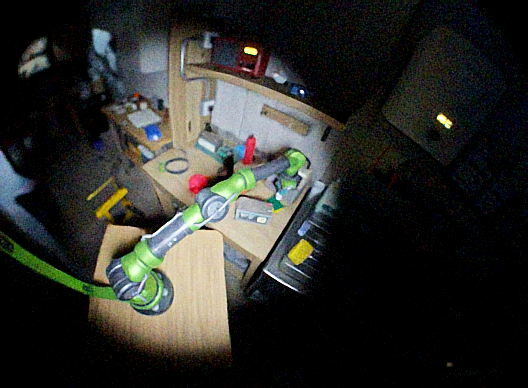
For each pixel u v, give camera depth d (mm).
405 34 349
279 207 826
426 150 397
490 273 591
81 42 1055
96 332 292
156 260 321
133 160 1437
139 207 1482
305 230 756
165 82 1046
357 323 553
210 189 403
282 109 820
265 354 1013
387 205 836
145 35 624
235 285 1329
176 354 366
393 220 873
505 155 326
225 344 437
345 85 606
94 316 321
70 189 1242
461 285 775
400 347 578
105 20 766
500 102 247
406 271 902
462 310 533
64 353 390
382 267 990
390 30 369
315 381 913
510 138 277
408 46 374
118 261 297
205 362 378
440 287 706
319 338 1178
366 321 554
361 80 560
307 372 961
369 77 535
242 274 1207
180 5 574
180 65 587
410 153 432
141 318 397
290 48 598
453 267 777
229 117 1005
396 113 401
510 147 292
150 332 380
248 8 519
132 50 704
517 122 220
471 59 169
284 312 1111
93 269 946
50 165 1254
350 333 696
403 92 365
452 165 463
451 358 418
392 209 839
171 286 479
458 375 492
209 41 590
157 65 864
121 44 699
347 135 751
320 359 1051
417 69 301
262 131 962
